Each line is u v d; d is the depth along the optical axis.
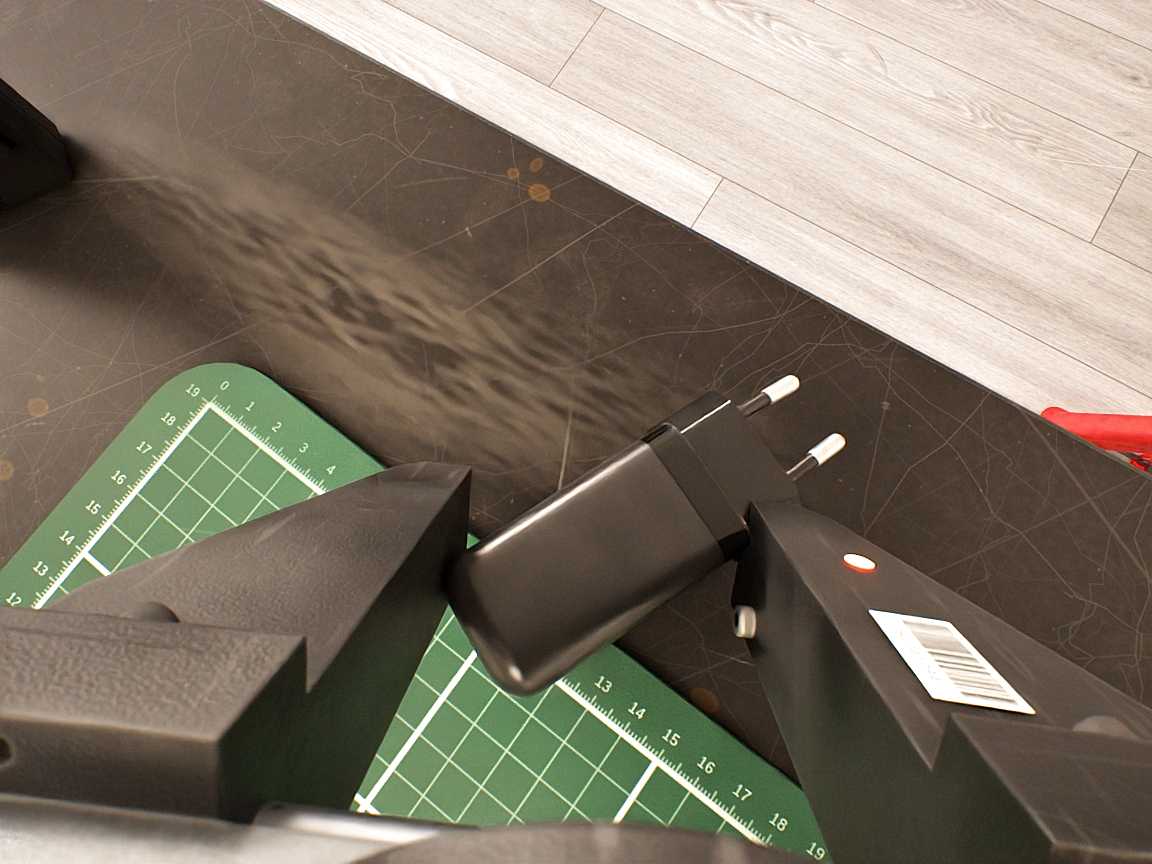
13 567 0.154
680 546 0.105
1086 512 0.147
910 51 1.012
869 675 0.068
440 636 0.145
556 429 0.158
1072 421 0.843
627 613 0.102
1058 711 0.066
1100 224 0.935
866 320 0.924
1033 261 0.929
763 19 1.038
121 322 0.170
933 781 0.055
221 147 0.180
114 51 0.189
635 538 0.105
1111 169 0.952
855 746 0.069
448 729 0.141
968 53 1.006
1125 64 0.987
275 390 0.160
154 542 0.153
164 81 0.186
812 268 0.945
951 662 0.073
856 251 0.947
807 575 0.092
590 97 1.025
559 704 0.141
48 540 0.155
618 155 1.001
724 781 0.136
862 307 0.928
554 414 0.159
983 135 0.975
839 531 0.112
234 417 0.159
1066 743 0.051
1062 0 1.017
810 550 0.102
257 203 0.176
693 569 0.105
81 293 0.173
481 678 0.143
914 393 0.155
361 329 0.166
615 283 0.165
